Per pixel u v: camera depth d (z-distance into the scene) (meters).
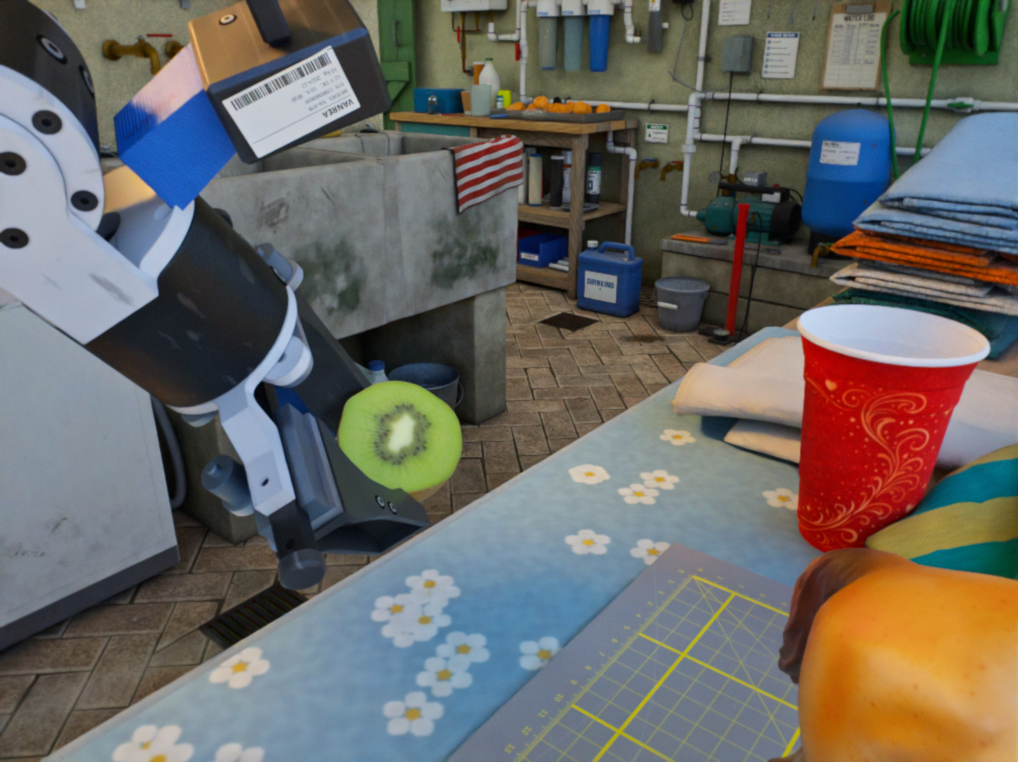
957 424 0.440
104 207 0.231
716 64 3.528
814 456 0.375
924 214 0.671
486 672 0.314
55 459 1.519
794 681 0.241
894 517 0.367
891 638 0.154
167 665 1.545
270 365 0.249
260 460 0.236
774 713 0.291
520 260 4.084
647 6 3.655
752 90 3.459
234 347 0.237
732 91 3.519
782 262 3.178
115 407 1.586
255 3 0.187
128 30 1.952
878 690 0.153
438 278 2.144
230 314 0.233
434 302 2.157
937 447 0.358
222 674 0.313
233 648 0.328
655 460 0.477
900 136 3.142
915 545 0.347
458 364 2.495
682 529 0.408
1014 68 2.848
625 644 0.325
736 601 0.350
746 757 0.272
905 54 2.879
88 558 1.620
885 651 0.153
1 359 1.403
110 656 1.560
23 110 0.170
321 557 0.220
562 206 3.827
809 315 0.387
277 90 0.194
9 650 1.576
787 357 0.595
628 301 3.536
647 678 0.307
